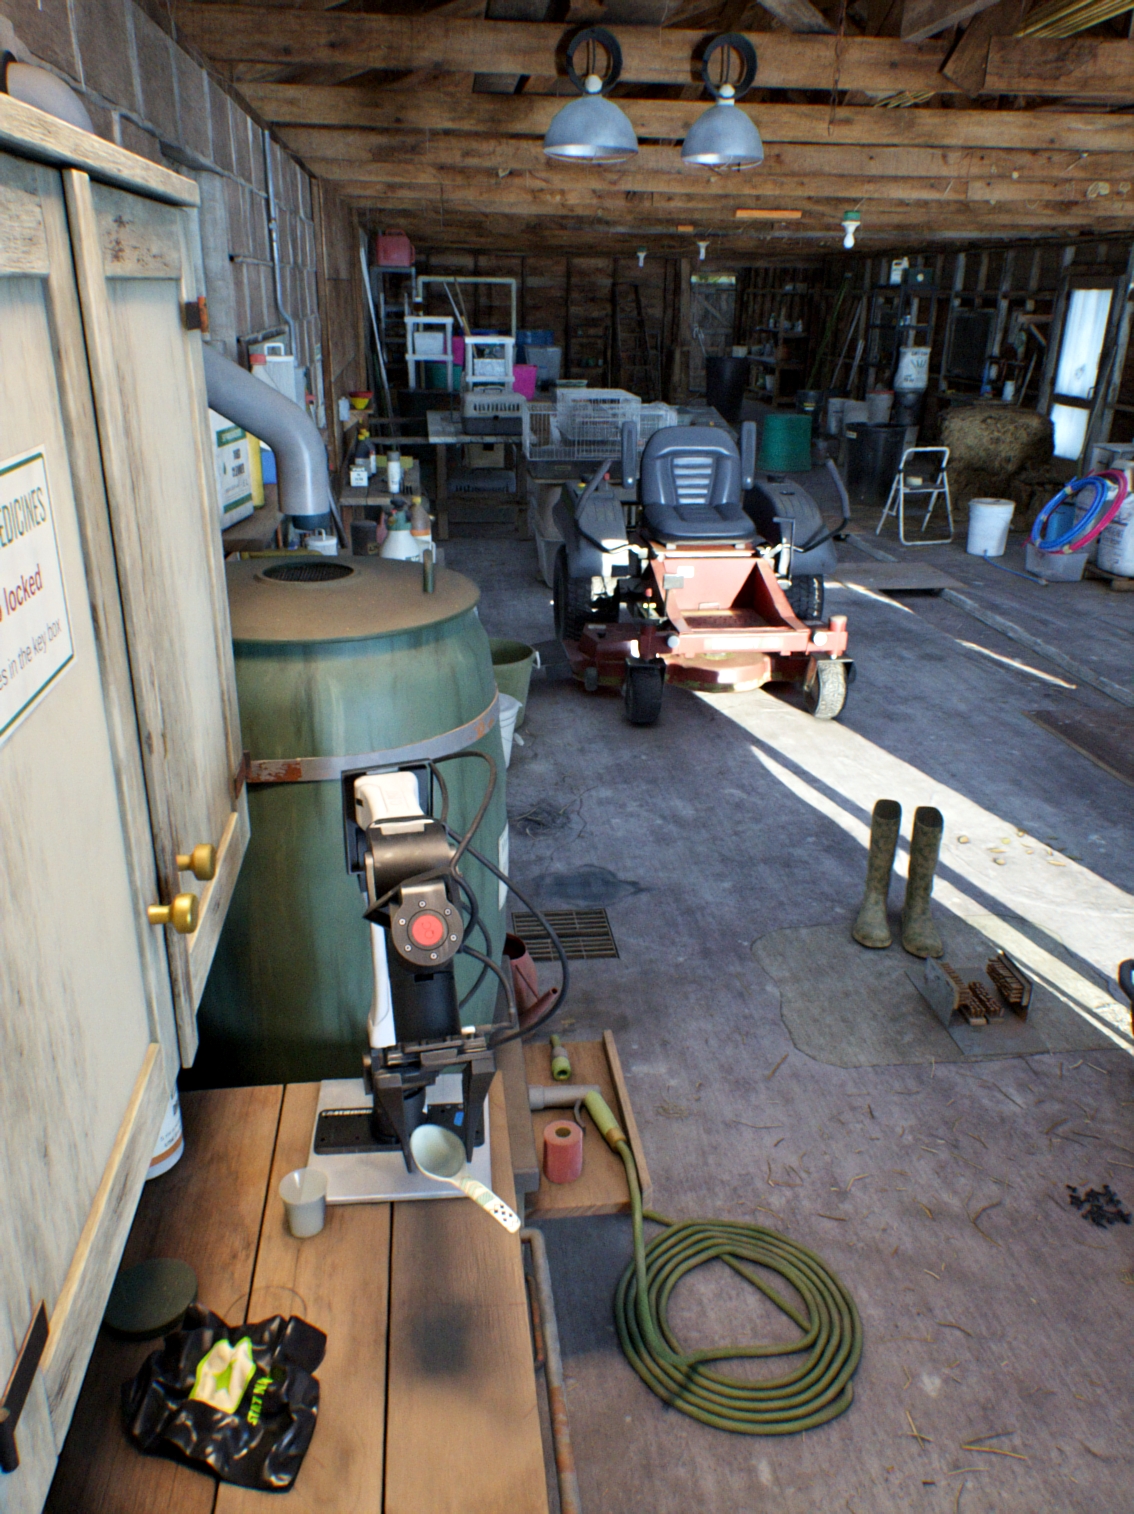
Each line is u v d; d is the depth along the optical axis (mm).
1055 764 4915
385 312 12710
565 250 16707
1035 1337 2224
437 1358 1120
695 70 3051
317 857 1484
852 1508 1909
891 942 3544
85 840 727
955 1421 2057
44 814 652
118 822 804
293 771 1446
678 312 18387
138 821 831
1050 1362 2174
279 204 4236
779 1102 2838
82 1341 677
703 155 3196
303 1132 1411
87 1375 1101
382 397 12332
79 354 726
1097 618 7143
